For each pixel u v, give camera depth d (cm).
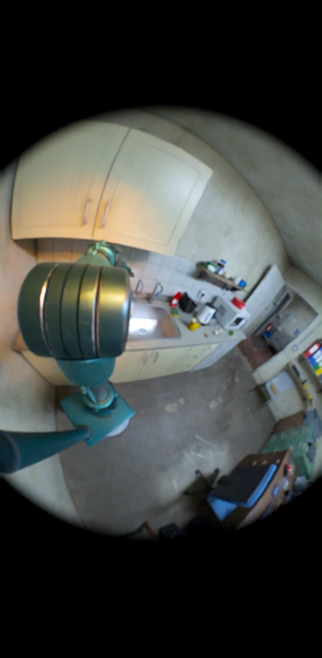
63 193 24.0
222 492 29.4
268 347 385.3
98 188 28.9
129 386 135.9
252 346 329.4
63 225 35.0
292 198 29.5
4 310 32.4
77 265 8.7
